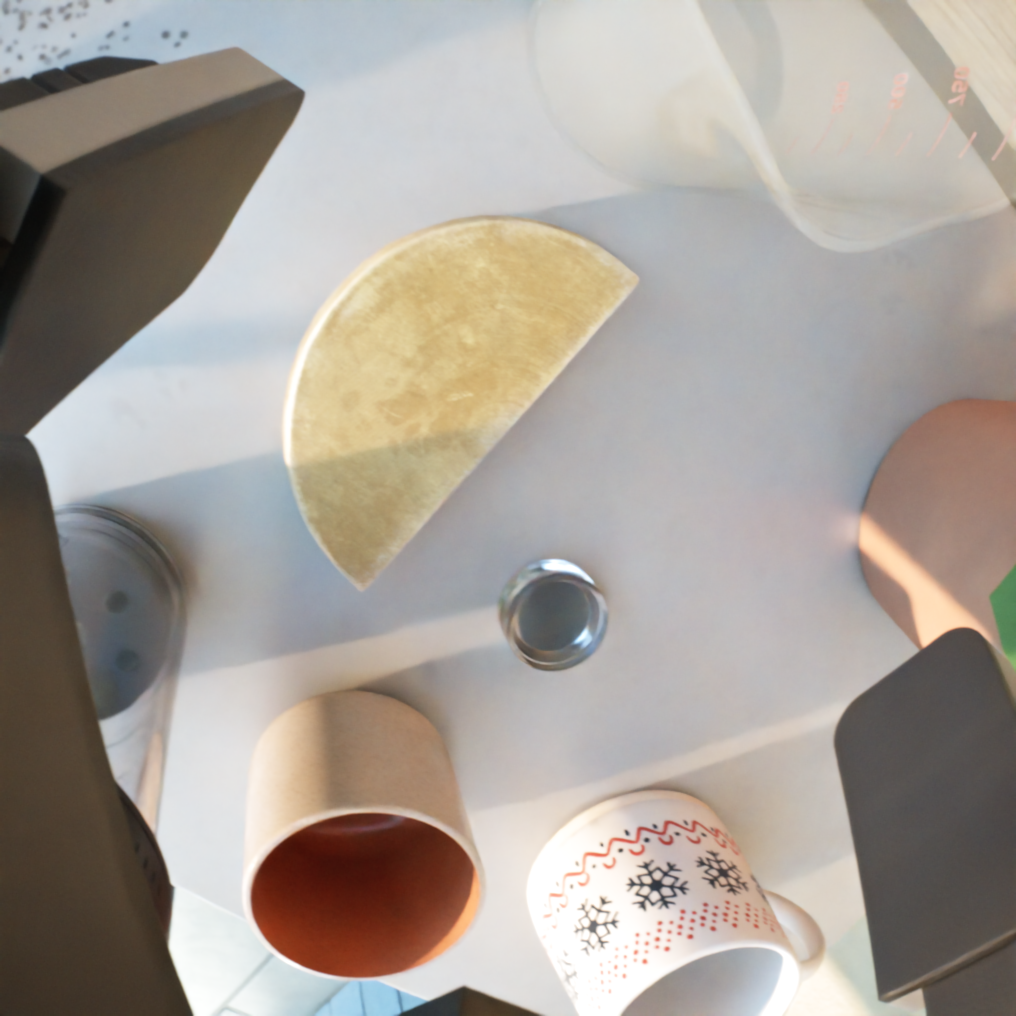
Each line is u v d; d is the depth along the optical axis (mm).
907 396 343
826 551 355
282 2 243
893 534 324
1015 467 266
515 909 375
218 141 50
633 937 297
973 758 76
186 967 1361
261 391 281
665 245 299
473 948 377
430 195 275
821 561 356
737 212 301
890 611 344
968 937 63
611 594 335
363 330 256
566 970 319
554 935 333
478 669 331
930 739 82
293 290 273
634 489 324
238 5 240
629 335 306
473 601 322
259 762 291
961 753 77
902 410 344
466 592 320
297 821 243
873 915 74
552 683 341
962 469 292
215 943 1357
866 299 324
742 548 344
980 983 60
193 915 1329
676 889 310
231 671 307
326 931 285
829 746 391
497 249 259
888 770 85
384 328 257
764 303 314
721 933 288
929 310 333
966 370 347
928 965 65
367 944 284
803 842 408
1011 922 60
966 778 75
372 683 322
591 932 312
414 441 268
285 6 244
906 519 315
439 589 317
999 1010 57
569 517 321
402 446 268
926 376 342
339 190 267
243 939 1367
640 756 363
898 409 343
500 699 338
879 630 376
